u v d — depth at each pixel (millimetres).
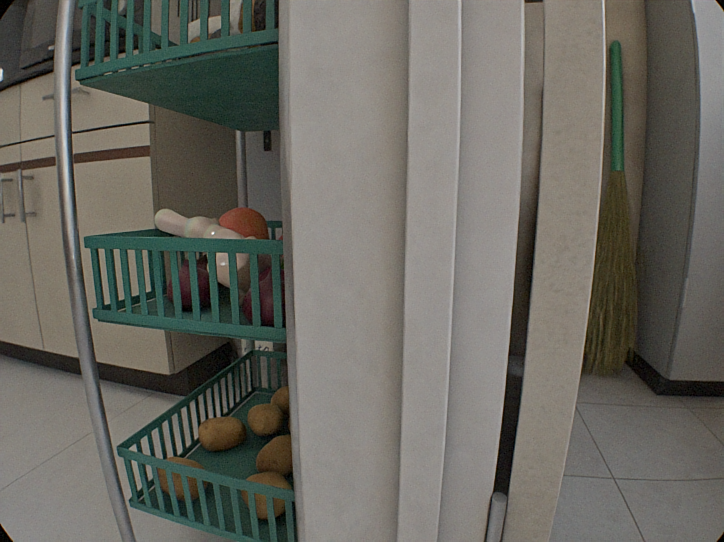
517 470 252
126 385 1007
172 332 888
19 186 854
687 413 840
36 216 909
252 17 339
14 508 518
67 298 927
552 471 242
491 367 243
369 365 263
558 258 222
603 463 692
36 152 875
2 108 888
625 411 875
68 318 939
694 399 902
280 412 649
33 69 814
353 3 224
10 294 990
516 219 225
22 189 862
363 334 260
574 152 209
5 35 1150
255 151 1135
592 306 1048
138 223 828
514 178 221
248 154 1142
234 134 1101
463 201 230
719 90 734
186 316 436
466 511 266
